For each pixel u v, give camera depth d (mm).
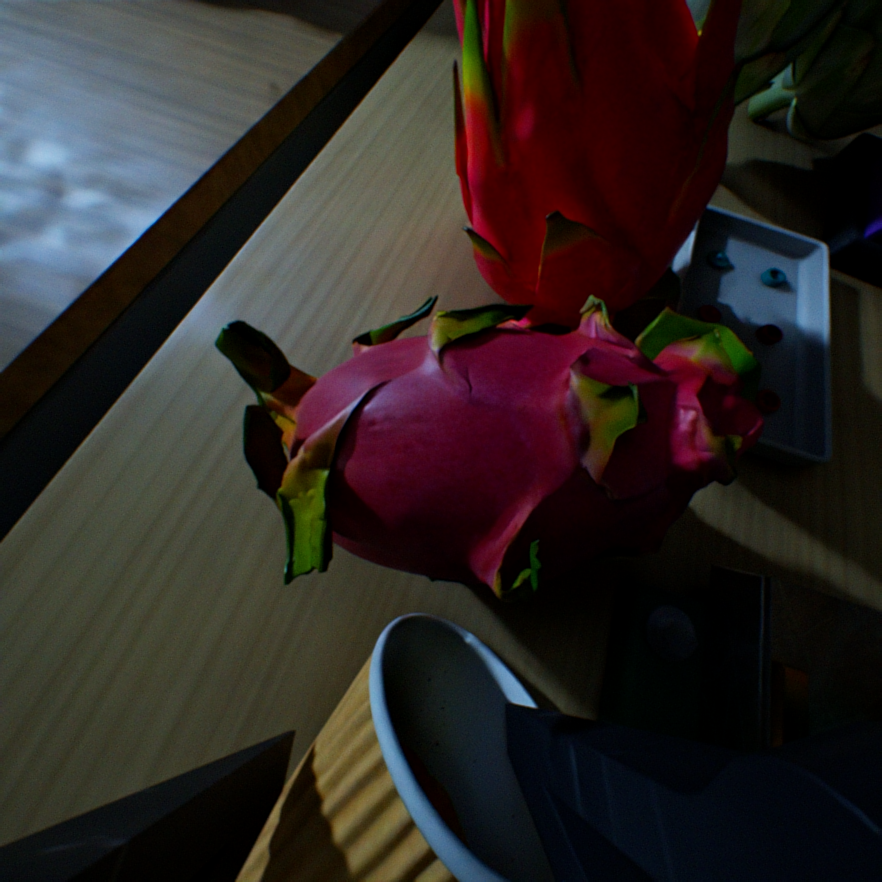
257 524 103
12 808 77
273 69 194
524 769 60
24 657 86
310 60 200
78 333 137
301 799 53
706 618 94
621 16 50
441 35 204
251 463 61
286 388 75
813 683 73
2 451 129
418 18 276
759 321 147
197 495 104
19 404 128
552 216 64
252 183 188
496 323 54
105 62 181
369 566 102
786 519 121
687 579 111
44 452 142
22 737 81
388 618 98
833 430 137
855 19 141
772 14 113
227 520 102
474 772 80
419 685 91
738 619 84
